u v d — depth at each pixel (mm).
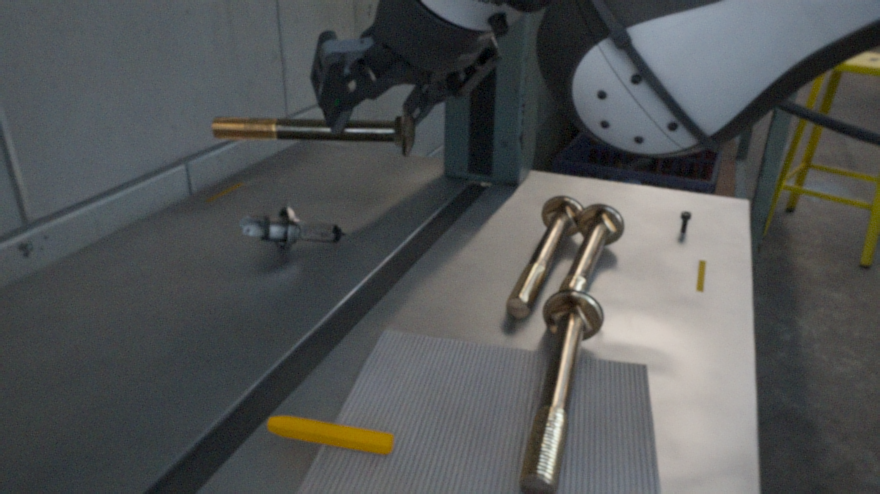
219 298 516
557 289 535
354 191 724
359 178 761
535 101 741
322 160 816
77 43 591
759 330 1927
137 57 656
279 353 452
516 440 372
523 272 520
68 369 433
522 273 520
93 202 641
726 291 535
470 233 629
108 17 617
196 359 444
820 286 2167
